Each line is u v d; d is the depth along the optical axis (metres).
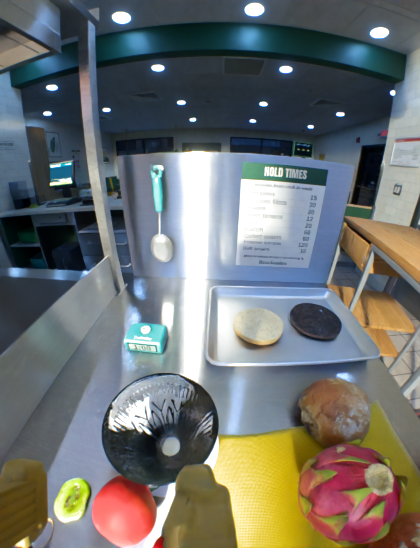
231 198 0.484
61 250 2.041
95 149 0.358
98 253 1.998
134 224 0.526
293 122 5.169
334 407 0.211
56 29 0.204
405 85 1.445
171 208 0.502
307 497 0.127
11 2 0.123
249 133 6.813
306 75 2.318
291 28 1.357
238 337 0.394
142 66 2.210
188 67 2.327
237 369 0.329
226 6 1.161
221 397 0.283
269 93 3.208
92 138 0.347
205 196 0.484
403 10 0.805
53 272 0.614
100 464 0.189
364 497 0.096
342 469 0.123
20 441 0.190
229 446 0.219
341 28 1.229
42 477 0.065
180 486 0.063
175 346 0.372
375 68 1.439
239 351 0.363
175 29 1.416
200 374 0.319
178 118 5.333
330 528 0.097
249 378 0.313
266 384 0.302
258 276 0.584
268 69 2.295
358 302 1.209
